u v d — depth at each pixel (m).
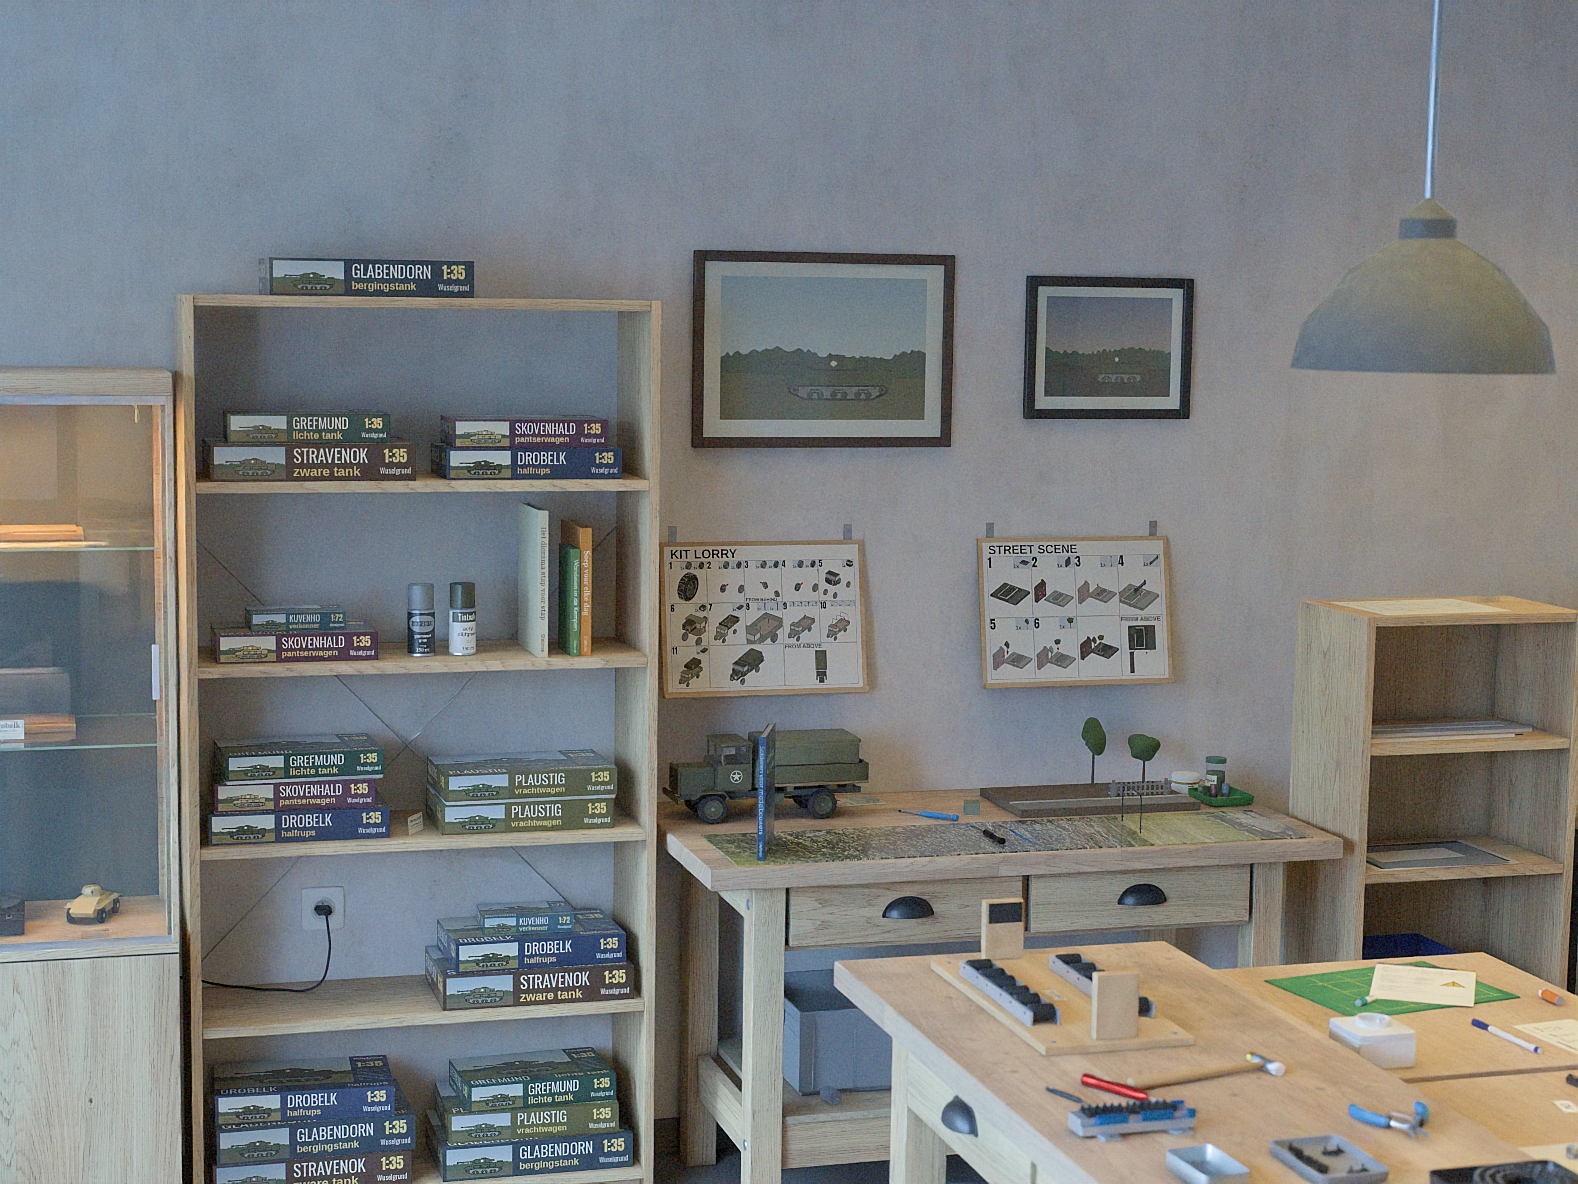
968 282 5.378
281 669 4.760
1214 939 5.722
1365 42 5.569
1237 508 5.614
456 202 5.059
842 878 4.762
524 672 5.209
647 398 4.919
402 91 5.005
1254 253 5.554
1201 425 5.566
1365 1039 3.385
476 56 5.037
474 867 5.228
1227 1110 3.058
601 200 5.140
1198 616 5.618
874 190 5.297
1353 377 5.656
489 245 5.088
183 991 5.046
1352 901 5.107
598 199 5.138
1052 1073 3.194
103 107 4.852
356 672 4.800
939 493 5.415
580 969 5.007
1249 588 5.645
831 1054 4.987
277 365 4.999
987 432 5.429
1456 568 5.784
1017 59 5.351
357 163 4.997
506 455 4.863
